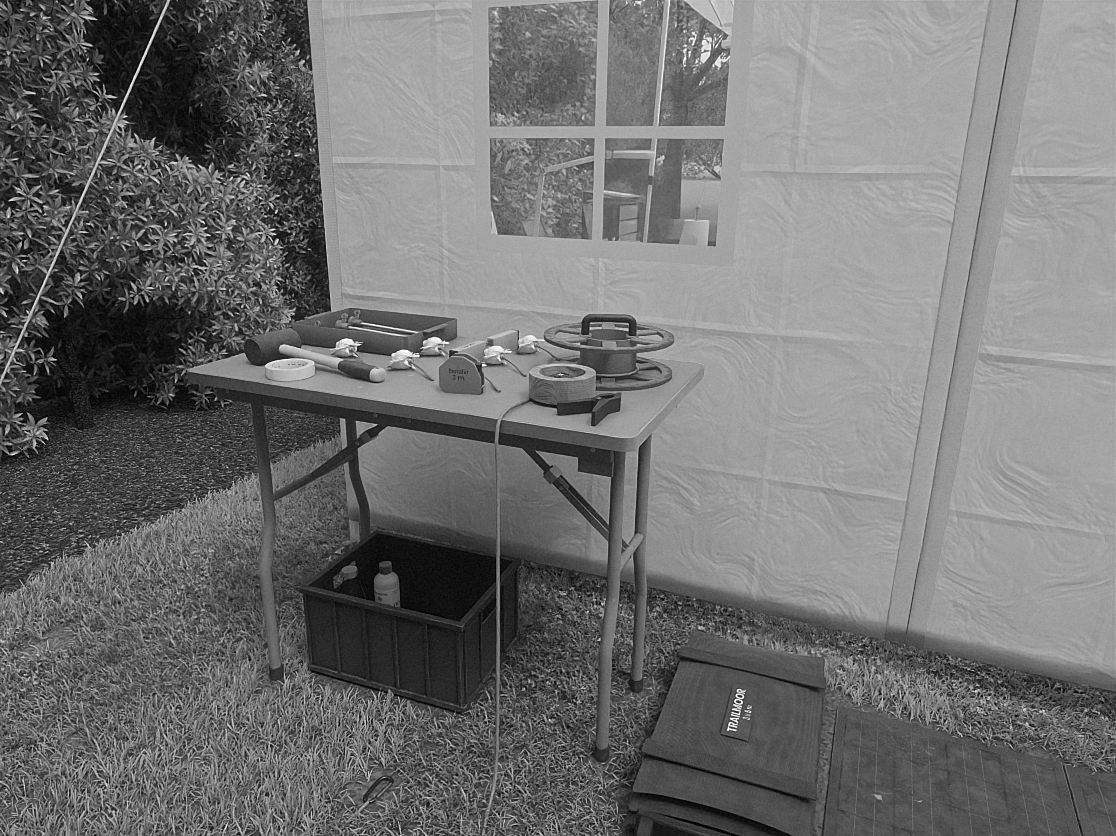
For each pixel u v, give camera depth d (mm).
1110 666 1575
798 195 1556
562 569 2193
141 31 3733
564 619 1964
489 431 1291
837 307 1586
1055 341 1452
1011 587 1604
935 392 1560
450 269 1913
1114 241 1374
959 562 1631
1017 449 1527
